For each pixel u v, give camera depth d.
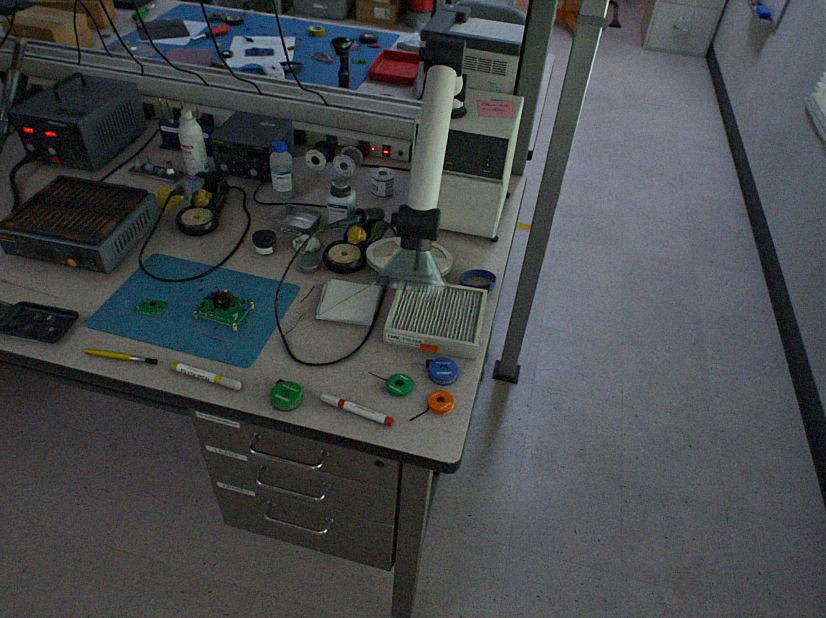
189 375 1.037
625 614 1.578
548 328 2.346
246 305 1.136
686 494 1.846
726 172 3.313
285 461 1.068
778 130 2.882
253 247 1.302
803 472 1.924
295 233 1.329
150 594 1.554
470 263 1.300
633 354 2.267
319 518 1.259
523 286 1.866
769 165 2.902
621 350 2.280
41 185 1.433
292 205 1.368
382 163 1.587
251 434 1.111
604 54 4.524
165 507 1.730
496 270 1.287
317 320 1.150
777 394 2.159
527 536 1.722
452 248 1.335
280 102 1.621
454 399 1.028
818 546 1.743
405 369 1.071
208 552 1.642
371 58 2.099
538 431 1.990
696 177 3.256
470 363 1.090
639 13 5.298
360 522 1.225
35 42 1.846
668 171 3.287
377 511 1.178
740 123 3.471
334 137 1.600
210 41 2.139
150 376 1.031
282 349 1.091
